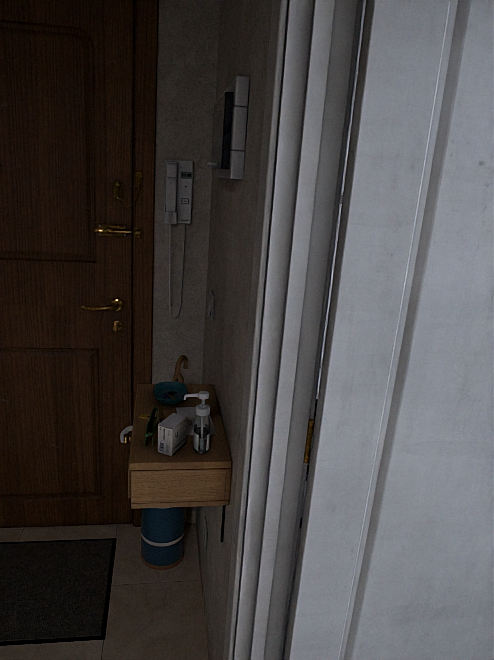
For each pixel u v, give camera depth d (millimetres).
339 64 749
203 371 1992
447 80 748
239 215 1151
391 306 842
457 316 870
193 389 1546
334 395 879
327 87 757
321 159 789
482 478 994
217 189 1615
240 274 1121
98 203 1774
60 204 1758
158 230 1836
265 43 889
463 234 824
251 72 1028
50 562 1963
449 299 857
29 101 1642
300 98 756
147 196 1779
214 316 1632
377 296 833
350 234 792
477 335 888
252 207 989
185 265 1891
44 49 1601
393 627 1090
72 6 1573
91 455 2081
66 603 1782
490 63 744
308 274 845
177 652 1637
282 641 1113
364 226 792
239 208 1153
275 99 757
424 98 744
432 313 861
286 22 726
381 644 1101
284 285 845
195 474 1171
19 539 2081
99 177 1748
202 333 1986
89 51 1629
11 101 1633
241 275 1107
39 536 2106
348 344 852
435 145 778
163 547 1943
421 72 731
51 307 1863
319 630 1055
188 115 1729
